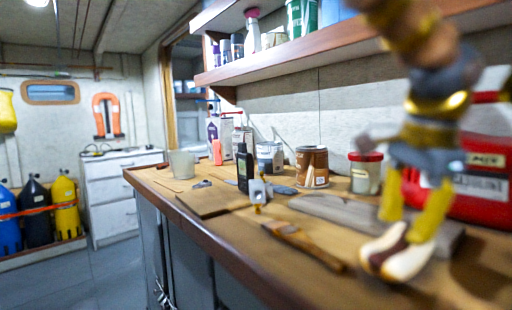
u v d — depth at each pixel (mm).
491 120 607
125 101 2931
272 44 973
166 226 890
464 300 279
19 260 2122
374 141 331
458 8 468
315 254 424
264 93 1270
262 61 928
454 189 305
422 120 311
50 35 2196
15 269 2112
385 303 319
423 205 575
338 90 931
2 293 1815
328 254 413
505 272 364
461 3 464
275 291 343
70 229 2361
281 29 1128
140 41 2501
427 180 322
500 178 469
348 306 317
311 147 867
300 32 854
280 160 1018
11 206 2133
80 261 2179
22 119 2411
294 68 988
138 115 3023
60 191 2303
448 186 307
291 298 319
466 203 510
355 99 882
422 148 315
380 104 814
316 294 341
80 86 2668
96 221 2318
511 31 565
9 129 2212
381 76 802
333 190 777
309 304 303
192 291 762
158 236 992
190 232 579
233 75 1090
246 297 495
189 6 1776
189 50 2937
